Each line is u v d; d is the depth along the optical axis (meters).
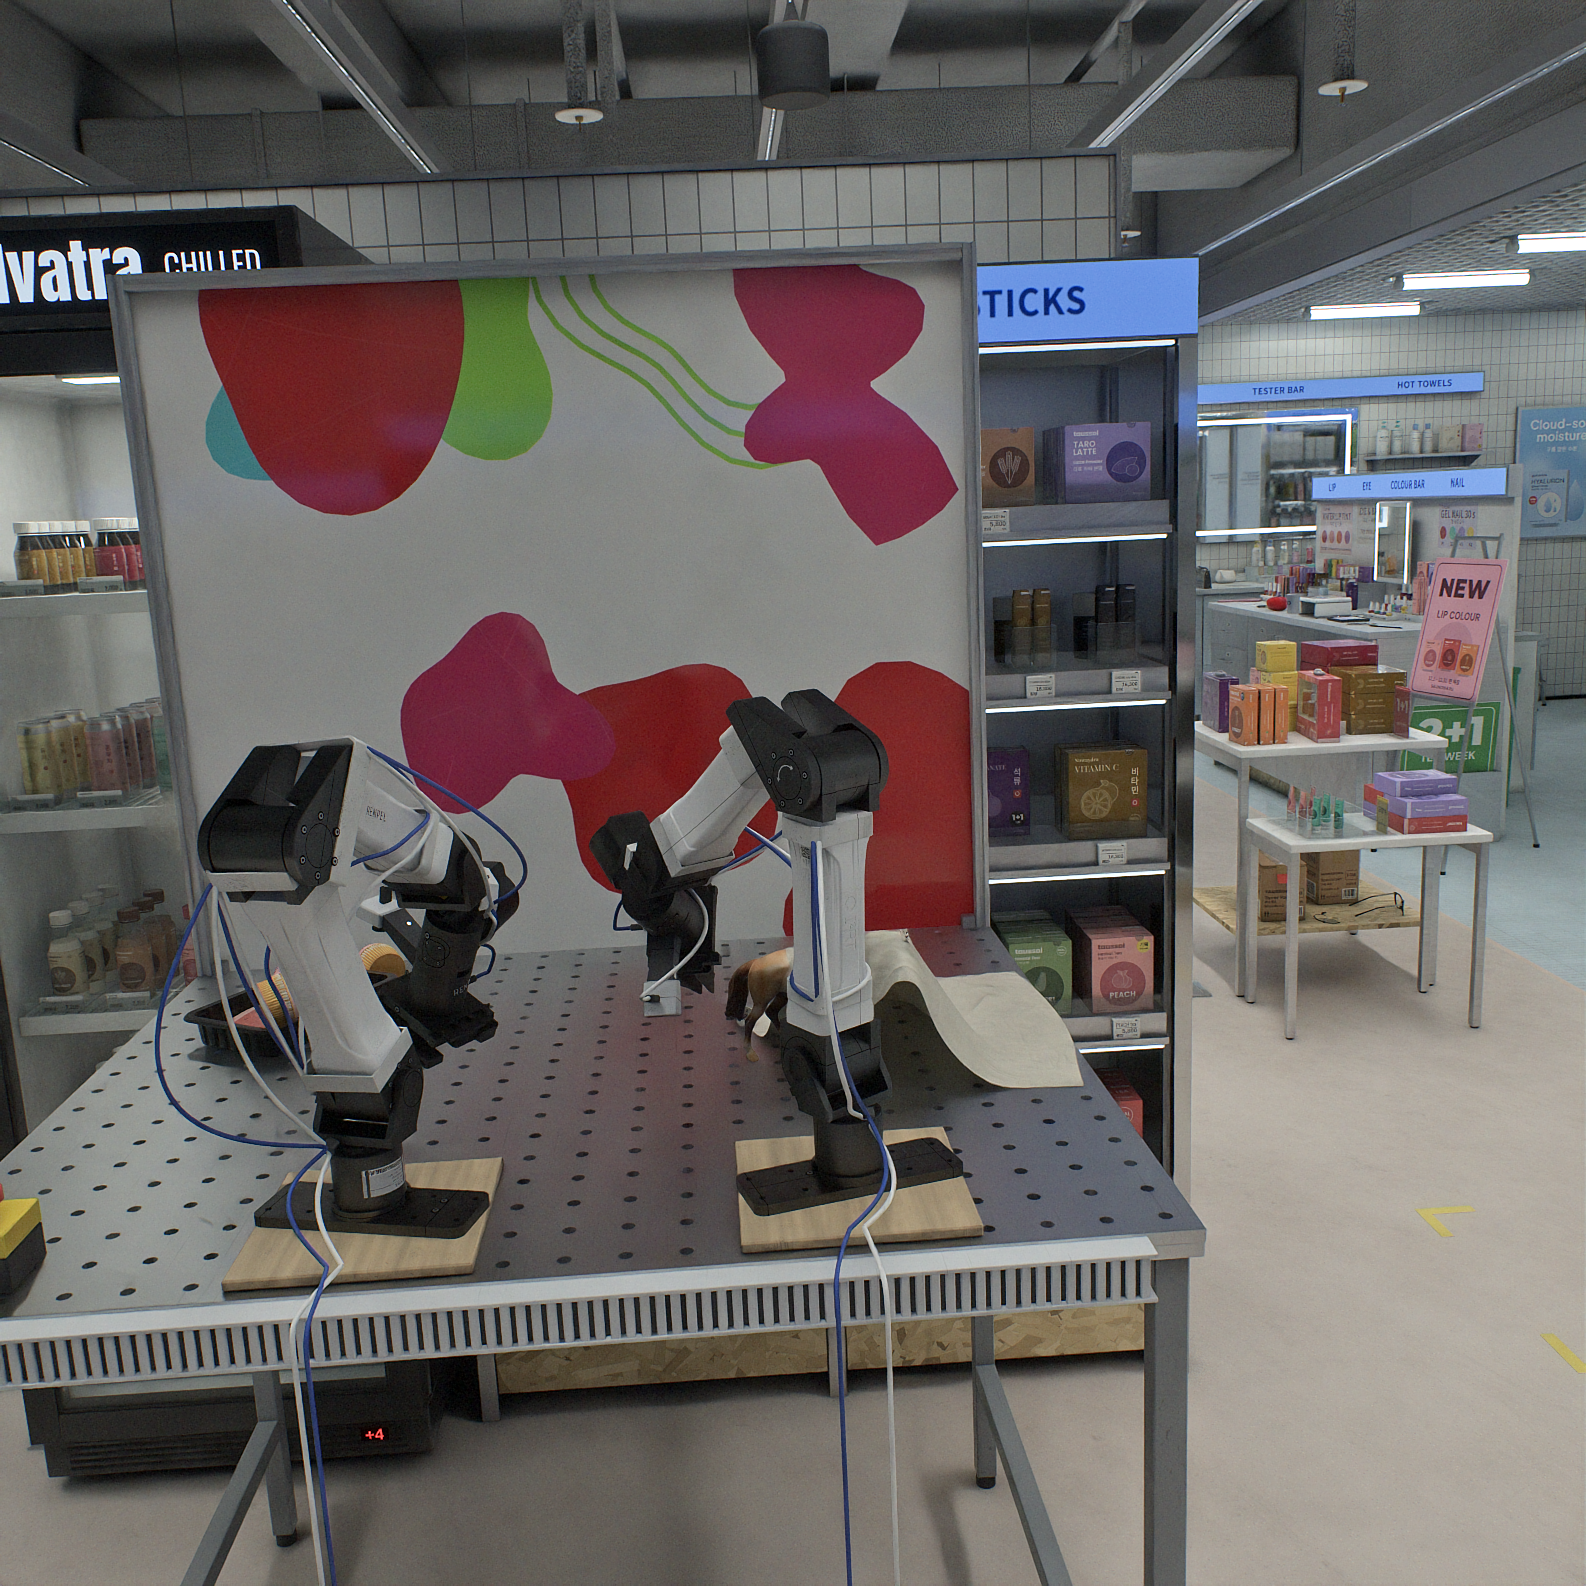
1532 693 6.991
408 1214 1.283
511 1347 1.184
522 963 2.061
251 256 1.995
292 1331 1.143
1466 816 3.999
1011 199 2.593
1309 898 4.699
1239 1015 4.277
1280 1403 2.464
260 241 1.992
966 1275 1.197
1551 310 9.386
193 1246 1.286
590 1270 1.213
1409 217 5.793
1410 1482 2.255
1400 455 9.283
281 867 1.129
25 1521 2.316
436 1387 2.445
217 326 1.922
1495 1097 3.632
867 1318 1.201
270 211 1.986
